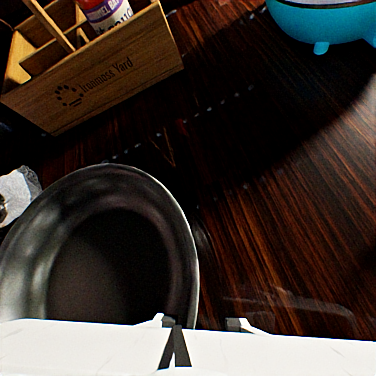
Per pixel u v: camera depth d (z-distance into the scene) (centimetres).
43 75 21.8
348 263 13.7
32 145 30.4
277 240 15.6
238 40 24.1
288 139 18.0
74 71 22.3
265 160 18.0
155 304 16.5
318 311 13.4
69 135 28.3
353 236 14.1
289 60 20.8
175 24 29.1
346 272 13.6
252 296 14.8
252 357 7.4
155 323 12.2
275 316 14.0
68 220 21.6
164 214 17.7
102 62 22.2
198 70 24.5
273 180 17.2
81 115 27.2
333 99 17.9
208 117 21.6
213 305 15.5
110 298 17.8
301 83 19.5
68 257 20.7
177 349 6.1
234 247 16.4
